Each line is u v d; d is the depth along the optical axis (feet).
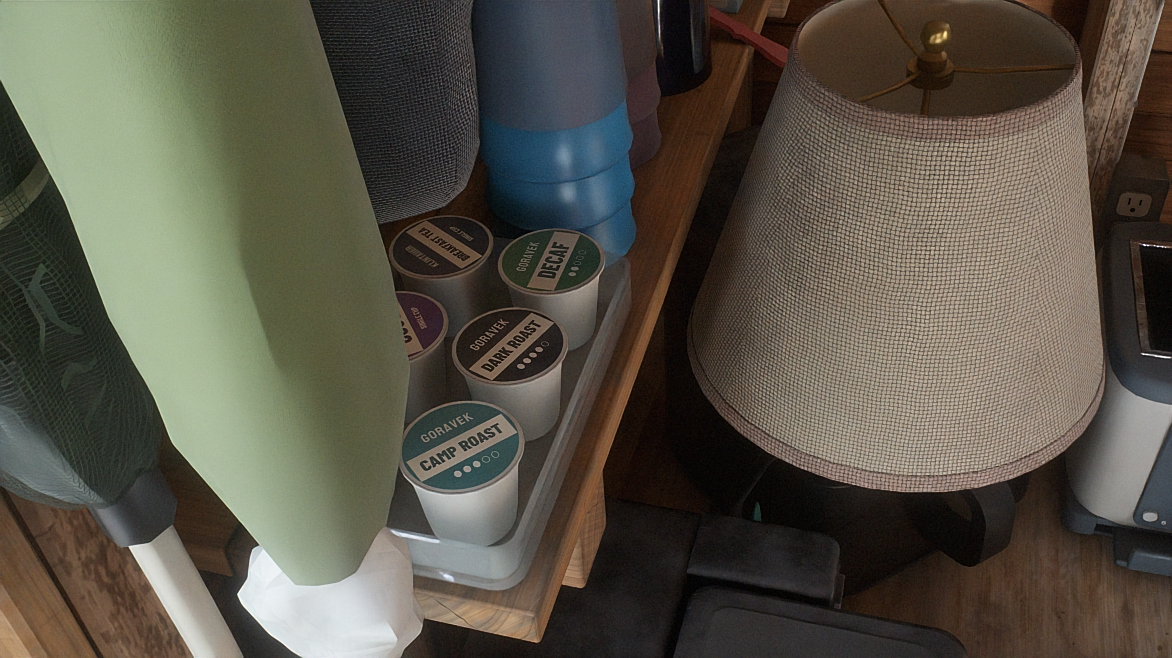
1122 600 3.371
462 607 1.536
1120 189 3.994
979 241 1.871
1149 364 3.200
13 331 0.962
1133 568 3.391
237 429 0.879
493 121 1.875
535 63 1.772
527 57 1.769
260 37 0.727
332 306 0.864
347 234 0.859
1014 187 1.843
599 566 2.314
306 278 0.813
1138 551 3.350
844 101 1.845
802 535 2.341
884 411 2.019
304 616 1.118
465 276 1.812
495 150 1.906
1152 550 3.419
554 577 1.565
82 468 1.058
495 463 1.492
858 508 3.090
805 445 2.112
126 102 0.701
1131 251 3.568
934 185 1.832
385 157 0.969
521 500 1.649
